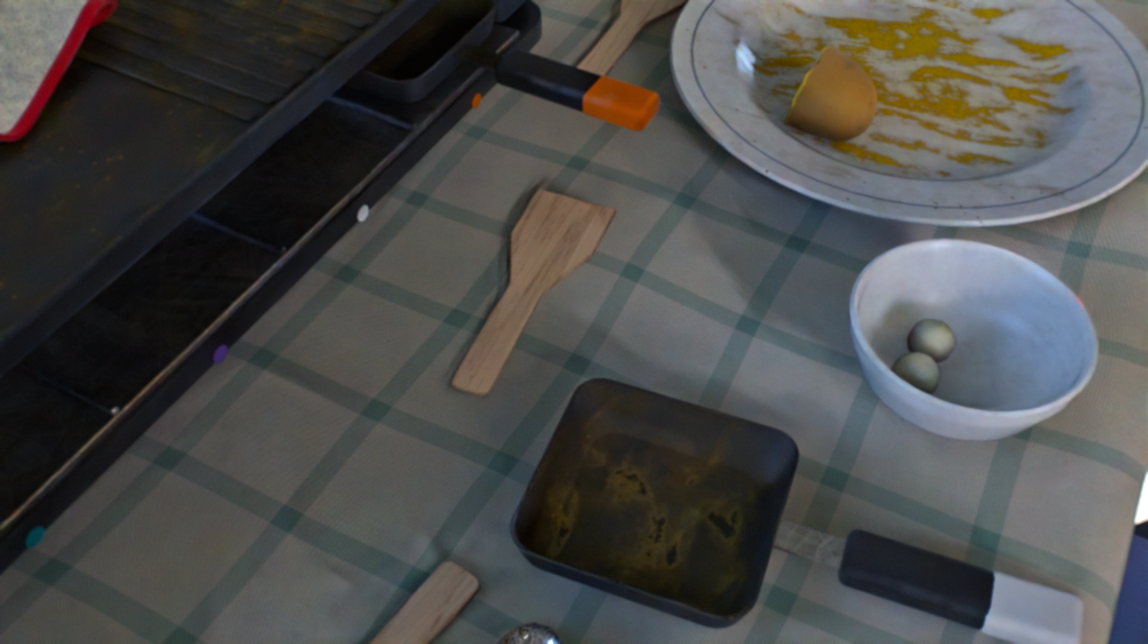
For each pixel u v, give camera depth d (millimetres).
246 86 455
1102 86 583
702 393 466
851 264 519
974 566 388
